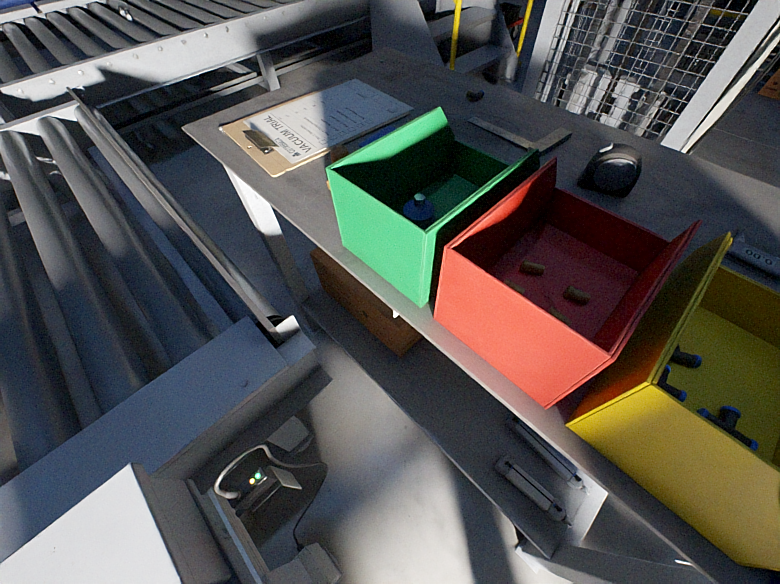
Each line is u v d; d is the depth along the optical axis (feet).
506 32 8.086
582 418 0.906
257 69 9.677
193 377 1.915
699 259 0.972
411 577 2.858
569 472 2.589
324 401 3.801
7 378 1.997
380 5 7.287
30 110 5.137
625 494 0.884
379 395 3.826
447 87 2.393
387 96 2.305
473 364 1.120
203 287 3.051
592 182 1.619
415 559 2.931
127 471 1.152
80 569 0.991
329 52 8.464
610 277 1.296
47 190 3.282
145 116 6.757
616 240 1.298
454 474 3.325
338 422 3.658
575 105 5.782
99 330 2.199
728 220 1.502
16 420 1.843
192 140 7.355
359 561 2.933
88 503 1.096
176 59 6.090
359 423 3.646
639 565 1.555
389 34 7.586
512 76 8.628
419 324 1.218
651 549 2.918
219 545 1.357
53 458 1.668
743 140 6.811
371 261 1.338
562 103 5.706
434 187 1.662
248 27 6.609
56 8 7.169
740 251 1.336
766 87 7.864
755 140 6.803
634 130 5.170
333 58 10.013
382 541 3.015
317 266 3.428
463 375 3.189
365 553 2.966
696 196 1.608
